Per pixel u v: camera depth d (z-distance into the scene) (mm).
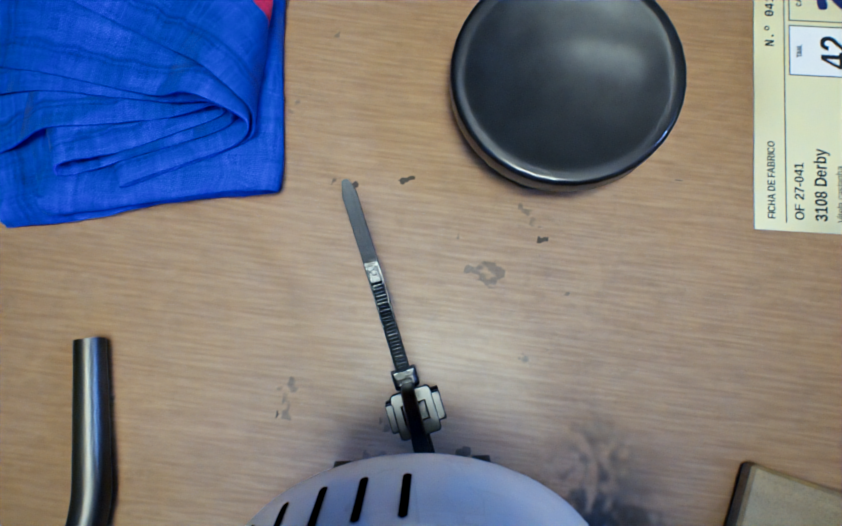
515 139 231
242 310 249
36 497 239
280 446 241
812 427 242
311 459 240
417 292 250
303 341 247
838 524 228
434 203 255
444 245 252
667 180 256
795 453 241
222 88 232
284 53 264
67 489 239
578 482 239
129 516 238
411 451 241
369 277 226
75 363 236
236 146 244
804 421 242
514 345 247
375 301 226
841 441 241
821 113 259
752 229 253
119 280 251
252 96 236
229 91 233
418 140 259
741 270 251
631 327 248
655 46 236
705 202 255
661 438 242
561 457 240
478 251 252
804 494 229
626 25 237
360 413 243
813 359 246
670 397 244
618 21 238
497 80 234
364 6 267
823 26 265
